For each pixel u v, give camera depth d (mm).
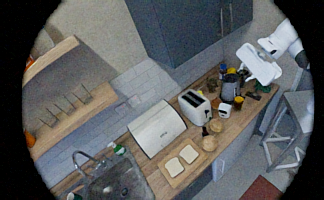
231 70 1237
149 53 852
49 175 854
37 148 557
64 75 666
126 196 951
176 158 857
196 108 901
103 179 991
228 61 1398
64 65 644
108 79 827
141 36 784
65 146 846
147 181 837
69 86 708
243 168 1458
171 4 511
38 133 651
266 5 753
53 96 677
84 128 876
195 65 1212
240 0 718
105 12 637
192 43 675
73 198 839
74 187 932
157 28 578
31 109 623
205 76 1356
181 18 569
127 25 735
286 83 986
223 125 906
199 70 1277
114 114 966
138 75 929
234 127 919
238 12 759
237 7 733
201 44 714
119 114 980
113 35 719
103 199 963
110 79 834
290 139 1368
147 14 568
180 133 1007
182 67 1132
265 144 1433
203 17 633
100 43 701
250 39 1038
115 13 667
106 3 617
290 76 922
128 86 925
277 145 1490
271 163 1273
